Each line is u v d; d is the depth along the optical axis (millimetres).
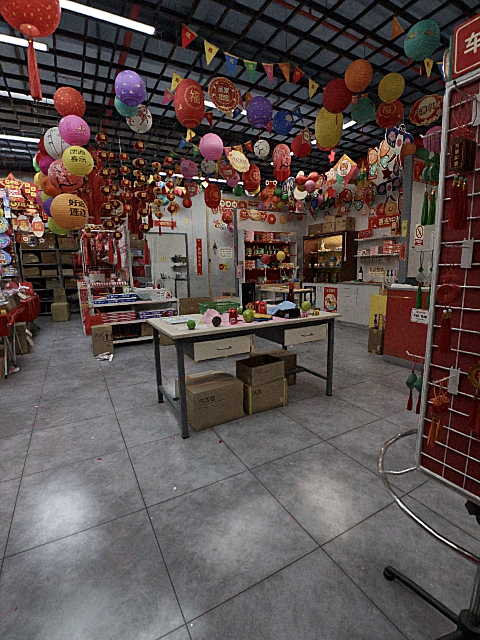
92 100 4235
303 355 4106
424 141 3443
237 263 6832
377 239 5895
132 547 1290
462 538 1281
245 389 2476
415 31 2137
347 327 5903
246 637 951
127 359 4098
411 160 3578
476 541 1262
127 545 1299
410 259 3820
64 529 1382
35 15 1846
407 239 3738
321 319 2549
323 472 1753
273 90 3636
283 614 1017
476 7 2393
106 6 3504
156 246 10965
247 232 6627
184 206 7686
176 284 10977
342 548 1264
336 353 4162
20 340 4419
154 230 7690
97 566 1202
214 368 3655
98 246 6290
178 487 1658
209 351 2122
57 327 6603
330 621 990
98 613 1026
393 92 2904
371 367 3553
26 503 1542
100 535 1351
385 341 3728
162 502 1549
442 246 717
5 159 5602
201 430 2251
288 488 1632
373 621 983
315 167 7118
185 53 3716
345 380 3170
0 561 1215
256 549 1272
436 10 2438
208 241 8403
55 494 1608
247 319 2309
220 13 3678
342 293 6046
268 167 6585
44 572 1173
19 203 5925
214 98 3074
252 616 1014
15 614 1015
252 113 3233
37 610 1031
